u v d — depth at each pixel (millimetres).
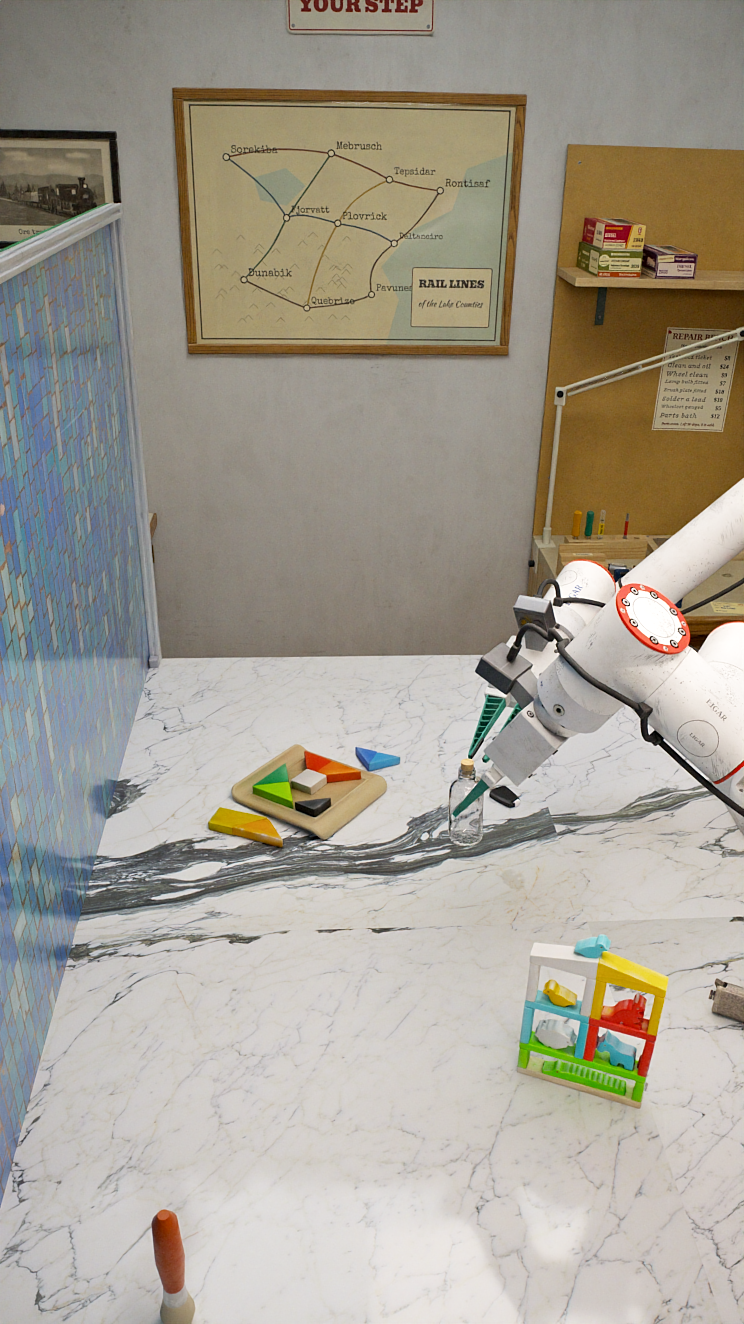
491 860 1488
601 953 1041
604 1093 1123
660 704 924
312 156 2424
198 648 3037
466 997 1256
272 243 2512
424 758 1720
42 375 1208
